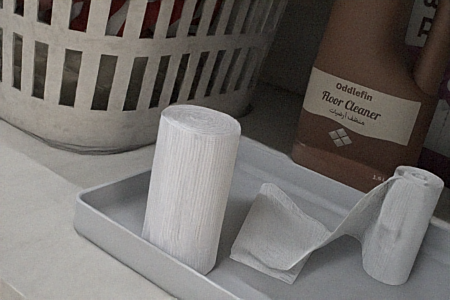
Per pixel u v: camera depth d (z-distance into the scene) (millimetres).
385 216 357
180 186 301
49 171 431
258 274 347
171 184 302
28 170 426
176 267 302
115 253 332
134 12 423
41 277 308
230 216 412
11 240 336
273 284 339
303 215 417
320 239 397
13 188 395
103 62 508
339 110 487
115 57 509
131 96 524
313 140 513
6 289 301
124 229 322
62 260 327
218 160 299
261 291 330
